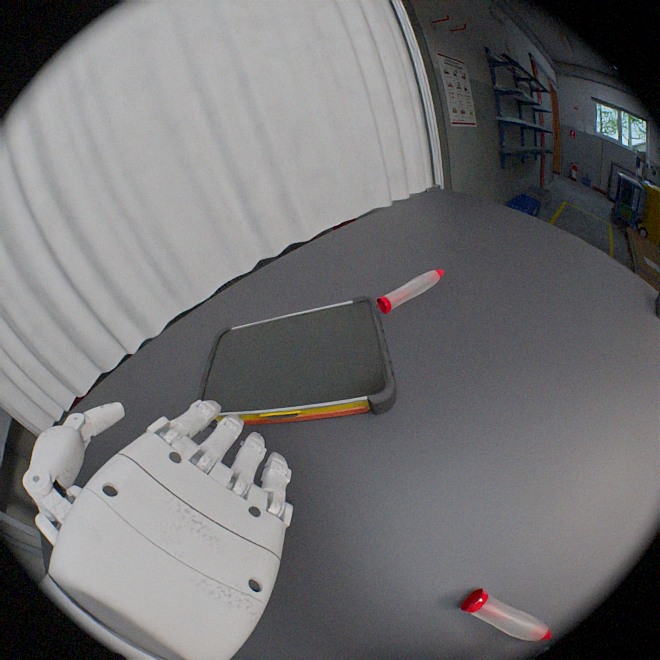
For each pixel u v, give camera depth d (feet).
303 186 1.559
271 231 1.628
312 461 0.695
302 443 0.746
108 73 0.358
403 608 0.303
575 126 6.360
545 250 1.078
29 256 0.625
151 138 0.855
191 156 1.049
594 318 0.672
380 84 1.241
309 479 0.654
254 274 1.628
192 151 1.032
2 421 0.720
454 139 3.814
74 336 1.087
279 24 0.656
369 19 0.781
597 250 0.939
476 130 3.966
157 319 1.454
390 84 1.310
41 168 0.436
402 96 1.393
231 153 1.176
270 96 1.046
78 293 1.004
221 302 1.493
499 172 5.347
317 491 0.622
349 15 0.713
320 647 0.232
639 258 2.852
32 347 0.832
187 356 1.209
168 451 0.258
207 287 1.567
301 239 1.789
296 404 0.732
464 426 0.639
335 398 0.714
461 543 0.400
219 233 1.441
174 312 1.547
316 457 0.702
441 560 0.384
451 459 0.584
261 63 0.852
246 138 1.195
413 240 1.437
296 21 0.665
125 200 0.956
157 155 0.944
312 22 0.707
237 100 0.997
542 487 0.406
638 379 0.388
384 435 0.700
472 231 1.378
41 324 0.875
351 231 1.720
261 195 1.466
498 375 0.710
